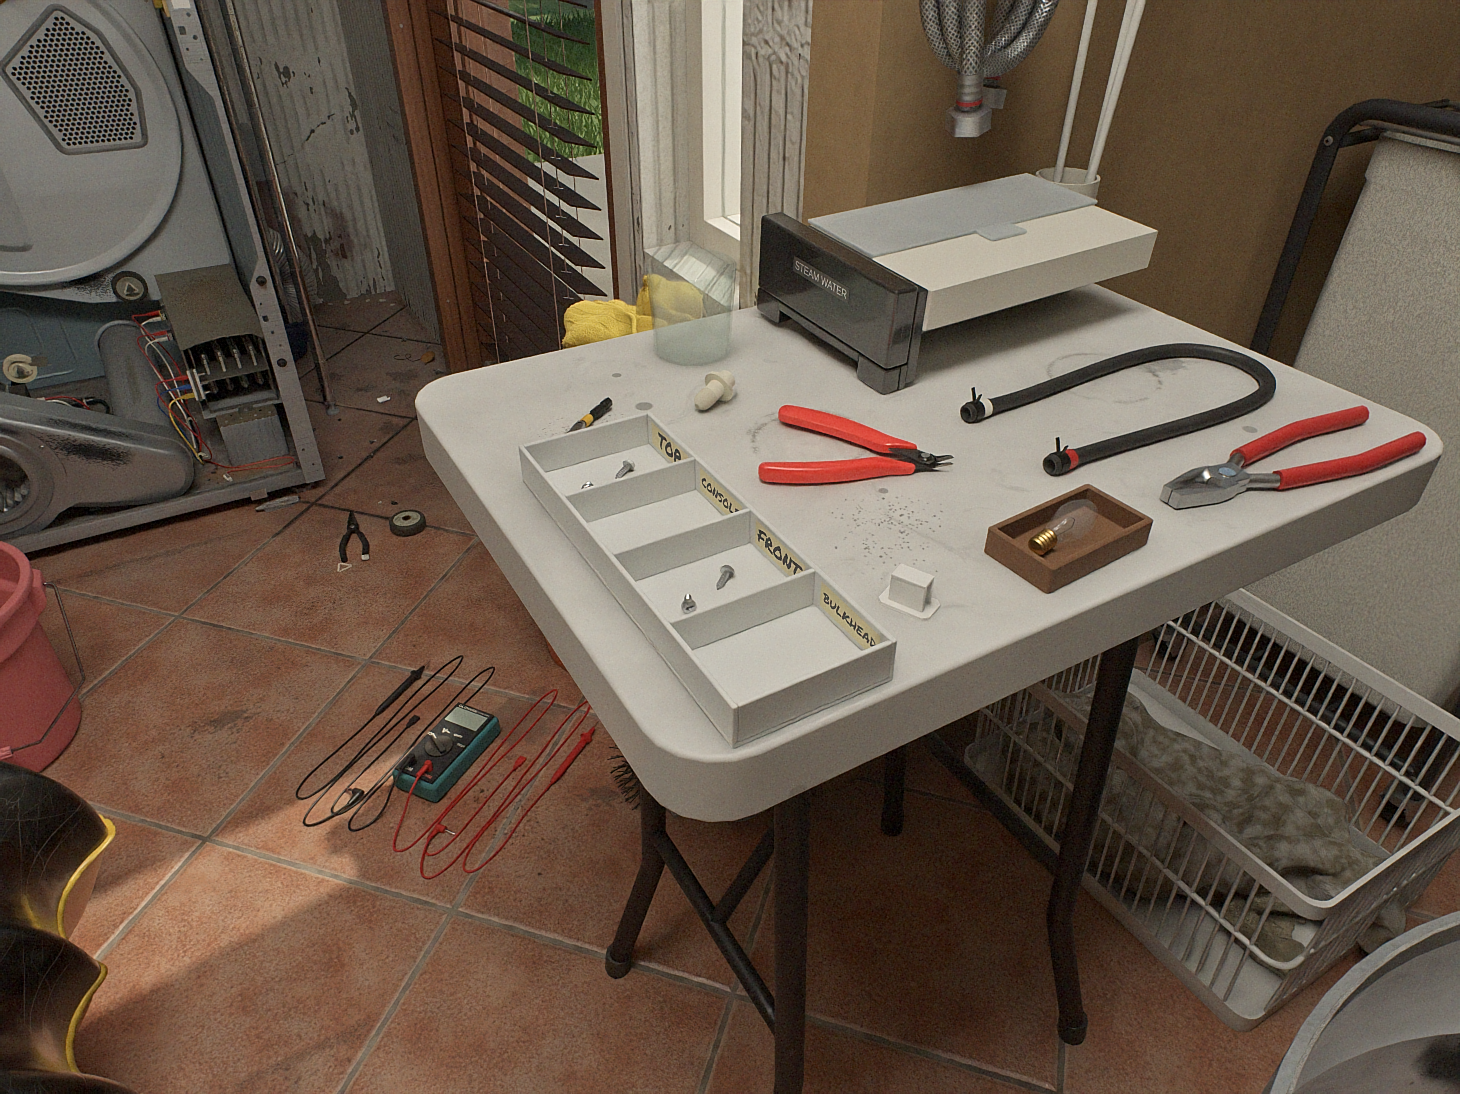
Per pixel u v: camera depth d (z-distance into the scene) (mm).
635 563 547
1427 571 1237
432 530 1903
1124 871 1233
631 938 1131
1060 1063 1102
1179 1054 1112
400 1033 1123
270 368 2106
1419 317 1165
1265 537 609
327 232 2687
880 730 502
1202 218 1174
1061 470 648
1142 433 677
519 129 1689
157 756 1447
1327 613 1367
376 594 1747
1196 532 601
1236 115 1113
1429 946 624
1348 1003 600
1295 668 1613
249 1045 1113
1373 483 649
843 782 1406
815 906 1254
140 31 1982
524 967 1186
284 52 2437
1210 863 1183
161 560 1821
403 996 1158
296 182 2590
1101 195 1070
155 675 1581
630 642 518
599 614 536
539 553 580
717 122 1274
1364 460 648
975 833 1346
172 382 2295
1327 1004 579
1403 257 1162
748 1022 1135
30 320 2196
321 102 2528
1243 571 618
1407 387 1196
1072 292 902
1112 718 857
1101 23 952
